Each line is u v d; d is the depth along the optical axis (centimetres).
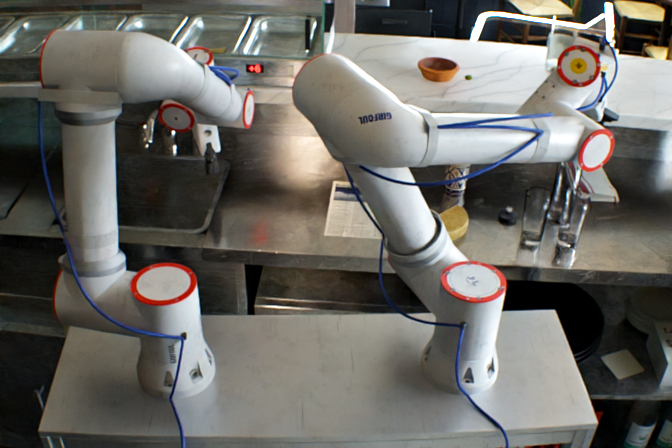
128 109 213.2
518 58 215.0
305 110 119.5
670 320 205.9
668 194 193.9
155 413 135.1
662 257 170.2
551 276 167.9
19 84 195.2
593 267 166.7
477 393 141.3
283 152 206.4
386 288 185.2
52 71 118.0
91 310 132.0
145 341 134.2
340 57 121.2
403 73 202.3
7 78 195.5
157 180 207.0
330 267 170.6
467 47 220.4
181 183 207.0
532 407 138.2
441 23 533.7
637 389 193.1
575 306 214.7
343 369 146.2
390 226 135.1
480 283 134.5
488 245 173.0
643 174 202.3
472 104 189.8
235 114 154.1
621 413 235.2
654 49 417.3
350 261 169.3
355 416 136.3
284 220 179.5
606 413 235.4
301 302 180.2
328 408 137.7
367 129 107.9
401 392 141.4
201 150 179.2
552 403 138.9
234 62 189.6
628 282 167.4
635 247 173.4
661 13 479.1
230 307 181.8
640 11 482.9
